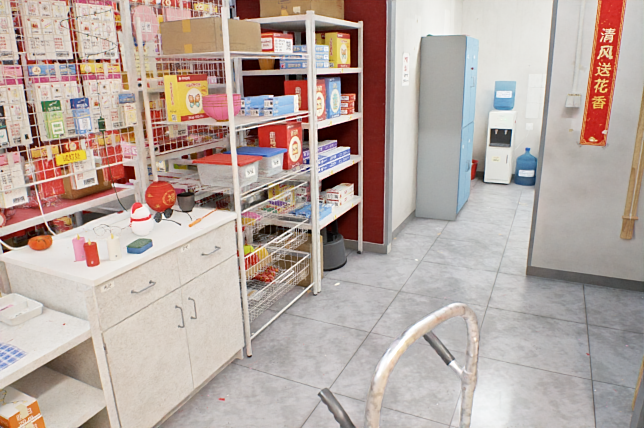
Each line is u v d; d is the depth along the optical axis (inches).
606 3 112.59
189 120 99.74
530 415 83.06
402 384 92.92
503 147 240.92
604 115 119.56
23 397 58.53
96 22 87.30
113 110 93.35
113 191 99.25
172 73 131.50
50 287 69.75
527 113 244.54
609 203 124.66
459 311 42.94
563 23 118.02
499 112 238.82
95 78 88.73
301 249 132.79
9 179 75.77
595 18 114.58
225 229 91.01
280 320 118.17
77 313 68.38
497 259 151.68
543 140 127.71
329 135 155.65
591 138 122.37
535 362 98.22
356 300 127.46
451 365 49.83
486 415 83.60
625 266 126.99
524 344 104.84
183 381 84.35
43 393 66.81
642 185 119.98
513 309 120.23
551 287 131.40
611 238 126.74
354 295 130.30
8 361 54.92
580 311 117.95
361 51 140.63
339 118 131.22
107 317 67.48
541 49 233.67
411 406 86.67
